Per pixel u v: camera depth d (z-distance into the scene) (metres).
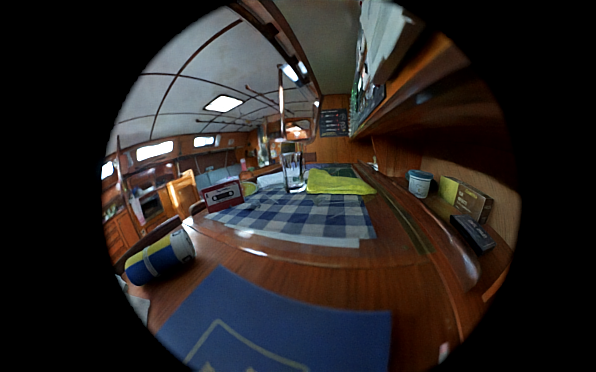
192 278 0.078
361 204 0.228
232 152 3.545
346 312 0.054
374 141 0.411
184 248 0.088
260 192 0.353
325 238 0.153
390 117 0.131
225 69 0.529
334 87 0.628
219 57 0.338
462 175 0.163
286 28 0.125
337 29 0.134
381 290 0.075
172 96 0.413
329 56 0.305
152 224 0.811
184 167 2.006
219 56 0.326
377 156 0.430
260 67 0.669
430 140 0.278
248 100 1.414
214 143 2.404
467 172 0.141
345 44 0.213
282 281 0.097
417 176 0.217
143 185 0.873
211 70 0.449
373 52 0.066
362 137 0.502
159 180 1.314
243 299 0.062
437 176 0.282
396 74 0.077
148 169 0.900
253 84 0.979
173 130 1.040
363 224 0.167
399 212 0.188
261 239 0.158
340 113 0.790
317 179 0.333
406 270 0.086
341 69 0.407
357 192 0.275
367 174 0.488
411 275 0.078
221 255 0.123
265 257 0.126
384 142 0.401
